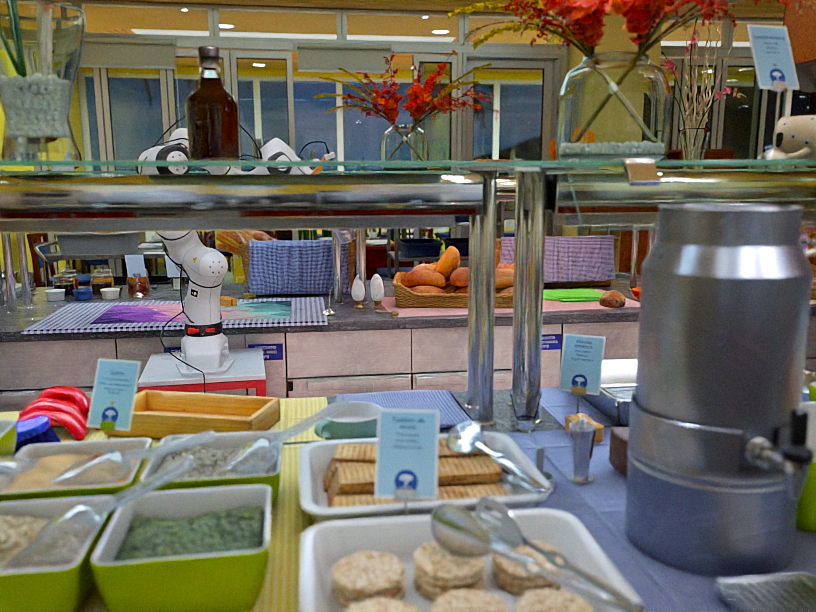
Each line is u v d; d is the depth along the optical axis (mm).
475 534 923
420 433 1056
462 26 7467
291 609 921
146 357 2781
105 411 1340
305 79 11786
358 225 1500
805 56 3637
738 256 932
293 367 2867
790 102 12980
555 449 1438
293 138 7421
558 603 883
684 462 982
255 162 1180
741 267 927
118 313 2965
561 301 3197
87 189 1355
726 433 954
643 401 1039
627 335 3040
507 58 7591
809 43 3608
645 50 1380
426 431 1056
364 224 1501
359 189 1423
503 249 3489
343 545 1006
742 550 979
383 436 1060
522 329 1667
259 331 2782
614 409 1563
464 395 1784
